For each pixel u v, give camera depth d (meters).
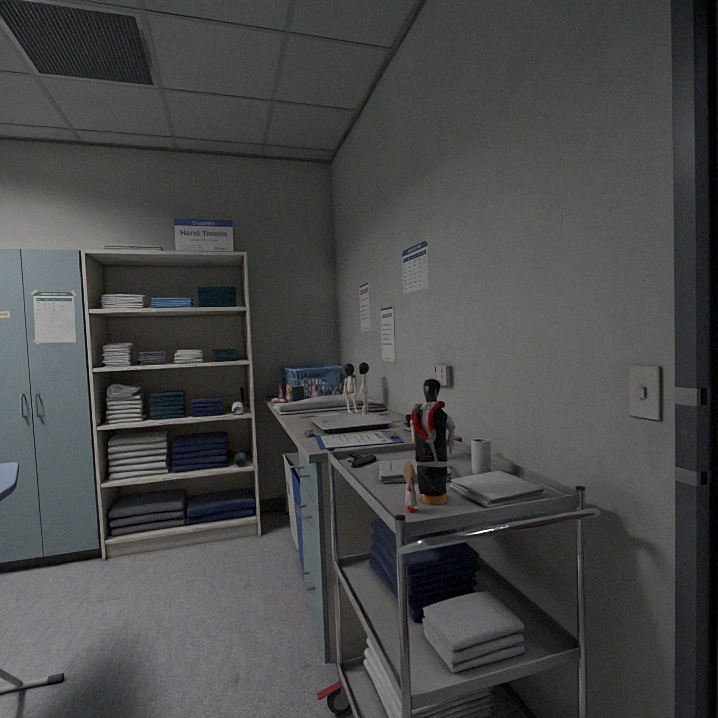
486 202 1.517
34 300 2.609
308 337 3.527
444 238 1.813
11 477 1.578
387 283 2.463
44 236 2.988
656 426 0.954
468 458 1.490
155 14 1.883
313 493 1.683
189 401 3.284
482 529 0.898
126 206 3.124
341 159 3.230
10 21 1.887
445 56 1.728
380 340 2.621
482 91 1.504
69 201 3.023
